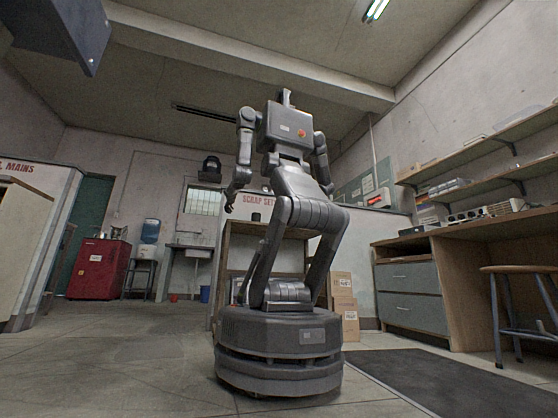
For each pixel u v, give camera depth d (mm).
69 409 606
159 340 1291
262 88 3001
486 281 1556
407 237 1704
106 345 1157
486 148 1714
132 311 2257
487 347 1394
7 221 1214
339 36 2327
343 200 3653
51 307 2267
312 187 950
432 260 1514
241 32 2333
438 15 2108
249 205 1932
